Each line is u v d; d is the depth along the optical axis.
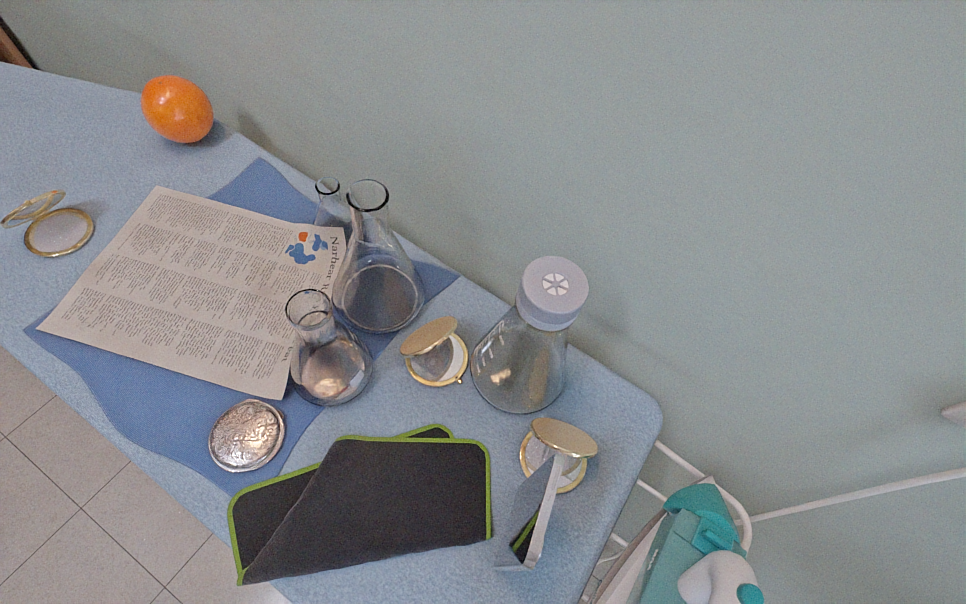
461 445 0.495
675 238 0.424
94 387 0.488
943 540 0.505
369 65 0.492
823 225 0.340
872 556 0.602
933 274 0.321
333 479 0.458
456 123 0.479
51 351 0.503
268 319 0.543
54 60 1.063
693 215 0.396
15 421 1.280
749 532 0.502
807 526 0.640
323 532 0.440
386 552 0.435
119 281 0.548
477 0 0.370
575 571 0.452
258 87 0.648
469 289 0.590
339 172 0.686
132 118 0.672
